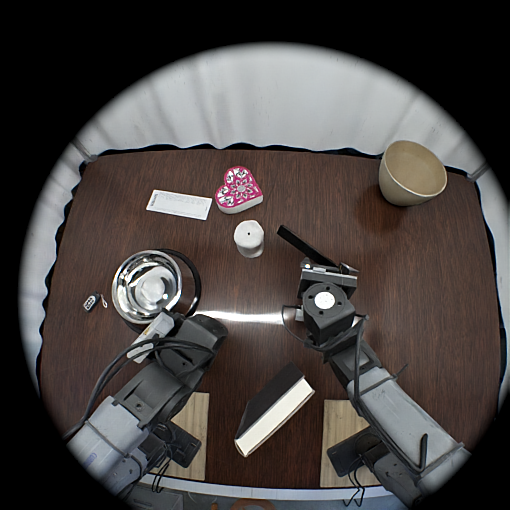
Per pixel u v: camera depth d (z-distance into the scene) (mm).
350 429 504
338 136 610
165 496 1130
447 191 640
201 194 627
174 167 646
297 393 329
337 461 481
